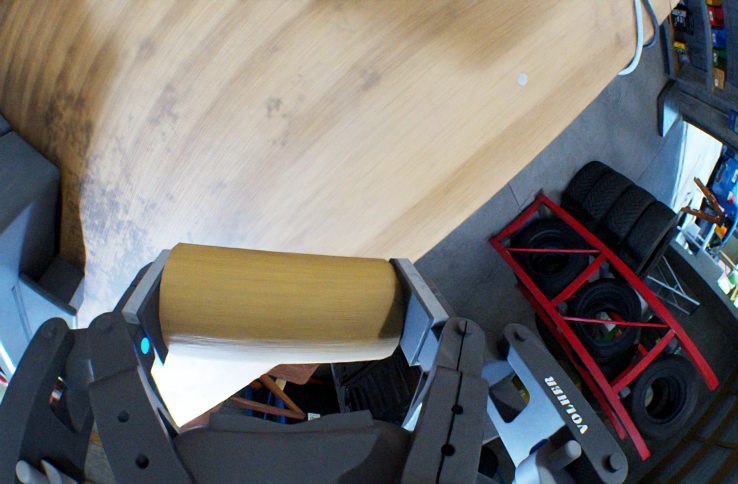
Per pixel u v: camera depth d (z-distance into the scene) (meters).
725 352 1.288
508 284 1.967
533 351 0.064
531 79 0.134
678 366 0.539
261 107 0.114
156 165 0.113
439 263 1.588
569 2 0.102
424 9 0.102
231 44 0.093
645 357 0.660
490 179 0.172
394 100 0.128
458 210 0.180
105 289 0.142
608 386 0.724
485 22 0.109
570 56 0.127
